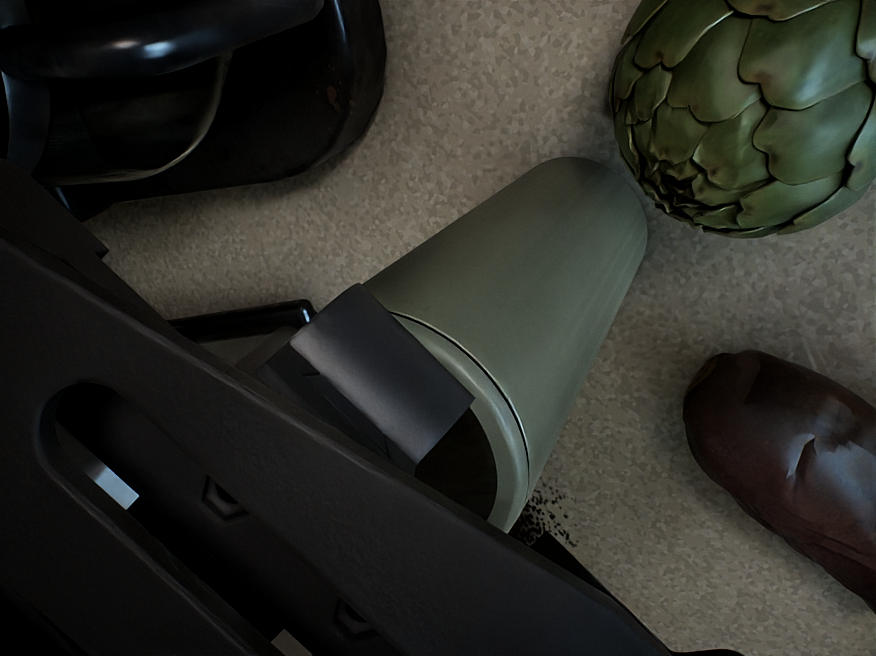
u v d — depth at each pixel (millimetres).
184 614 63
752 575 462
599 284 333
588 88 386
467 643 62
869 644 449
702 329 413
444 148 430
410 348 105
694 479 452
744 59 258
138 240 554
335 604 78
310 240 493
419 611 62
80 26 263
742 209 281
